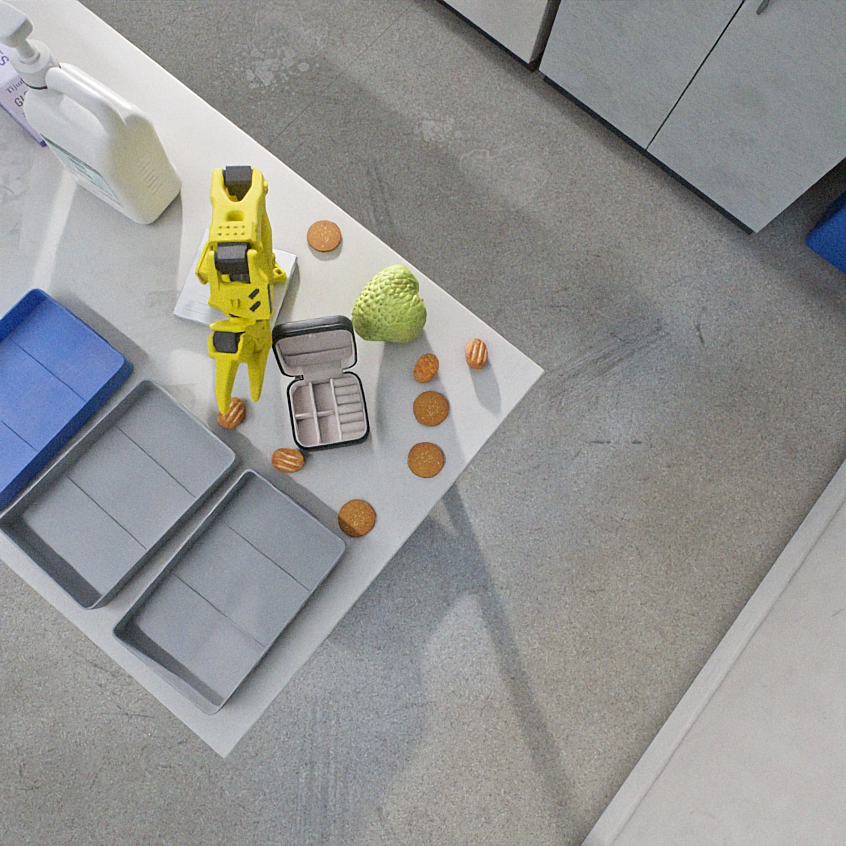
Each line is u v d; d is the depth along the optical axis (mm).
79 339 897
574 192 1991
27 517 848
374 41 2053
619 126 1903
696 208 2004
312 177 1952
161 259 931
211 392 899
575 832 1649
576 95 1919
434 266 1920
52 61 749
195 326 915
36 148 953
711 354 1915
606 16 1647
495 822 1644
